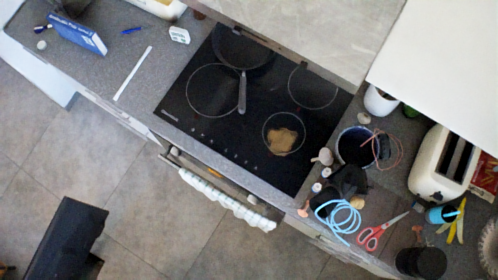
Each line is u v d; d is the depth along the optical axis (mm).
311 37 712
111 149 2474
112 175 2429
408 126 1526
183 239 2317
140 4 1654
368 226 1425
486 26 606
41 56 1649
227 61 1603
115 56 1636
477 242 1346
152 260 2286
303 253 2280
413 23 711
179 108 1561
